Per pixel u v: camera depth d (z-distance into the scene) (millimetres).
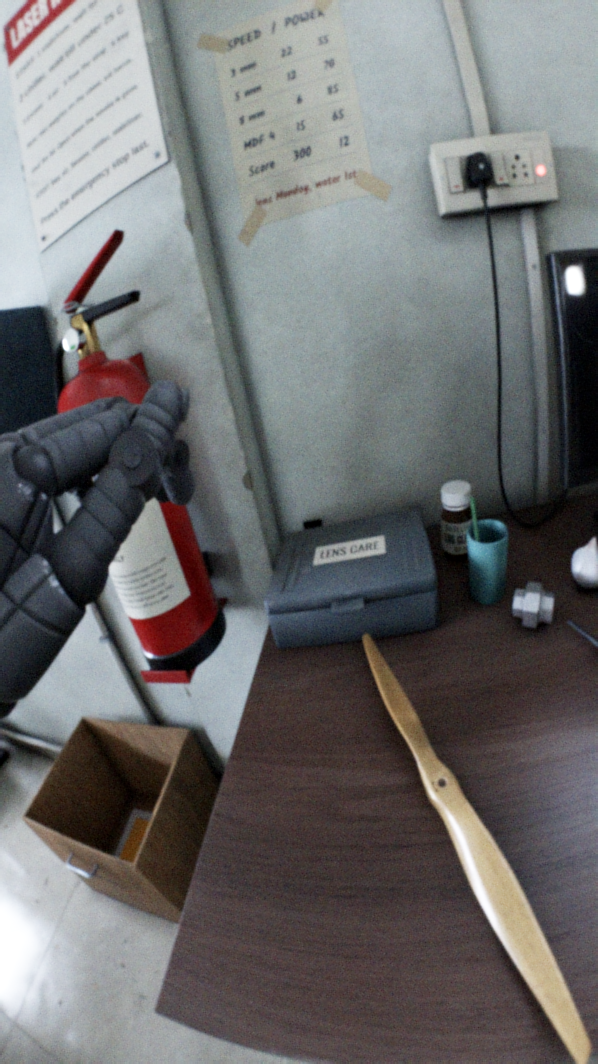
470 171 379
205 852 268
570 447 368
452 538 501
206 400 531
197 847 805
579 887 165
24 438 90
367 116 415
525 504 585
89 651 935
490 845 204
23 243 546
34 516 77
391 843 243
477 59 351
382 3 340
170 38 391
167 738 918
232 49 394
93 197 433
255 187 476
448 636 407
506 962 149
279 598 445
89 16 320
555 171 389
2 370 498
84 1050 462
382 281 503
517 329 489
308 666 434
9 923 709
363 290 512
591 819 196
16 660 70
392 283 501
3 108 441
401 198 453
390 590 410
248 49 392
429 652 397
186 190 436
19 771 1254
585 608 360
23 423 542
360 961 179
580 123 350
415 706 345
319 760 325
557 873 179
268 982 177
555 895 169
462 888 199
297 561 503
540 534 501
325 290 521
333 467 622
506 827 222
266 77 408
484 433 557
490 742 285
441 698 342
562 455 381
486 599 425
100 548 86
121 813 1044
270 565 618
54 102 376
